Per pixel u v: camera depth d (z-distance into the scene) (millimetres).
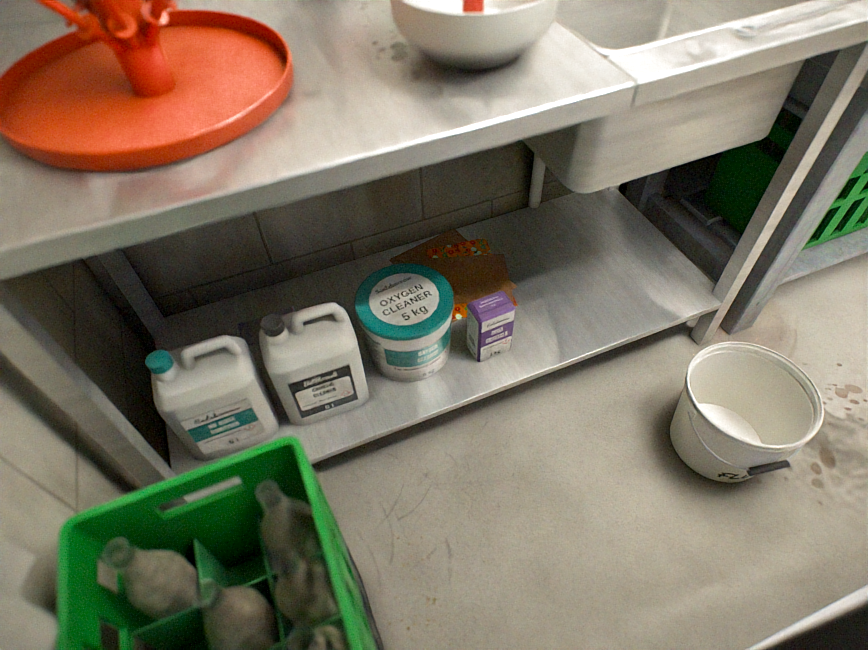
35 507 793
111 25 707
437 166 1543
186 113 779
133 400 1340
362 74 847
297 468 820
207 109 785
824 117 1080
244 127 740
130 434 972
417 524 1323
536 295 1523
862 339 1621
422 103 791
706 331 1576
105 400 914
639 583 1230
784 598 1205
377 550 1289
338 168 715
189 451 1261
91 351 1187
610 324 1452
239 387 1105
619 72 826
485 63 817
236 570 959
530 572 1250
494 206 1739
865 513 1313
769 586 1221
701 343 1621
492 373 1367
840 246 1604
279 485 835
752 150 1513
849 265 1804
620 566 1253
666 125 1017
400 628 1188
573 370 1583
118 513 726
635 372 1573
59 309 1101
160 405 1074
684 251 1735
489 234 1682
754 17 924
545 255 1619
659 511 1327
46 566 772
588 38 1295
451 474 1399
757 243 1325
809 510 1320
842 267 1799
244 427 1199
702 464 1342
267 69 852
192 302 1551
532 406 1514
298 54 892
